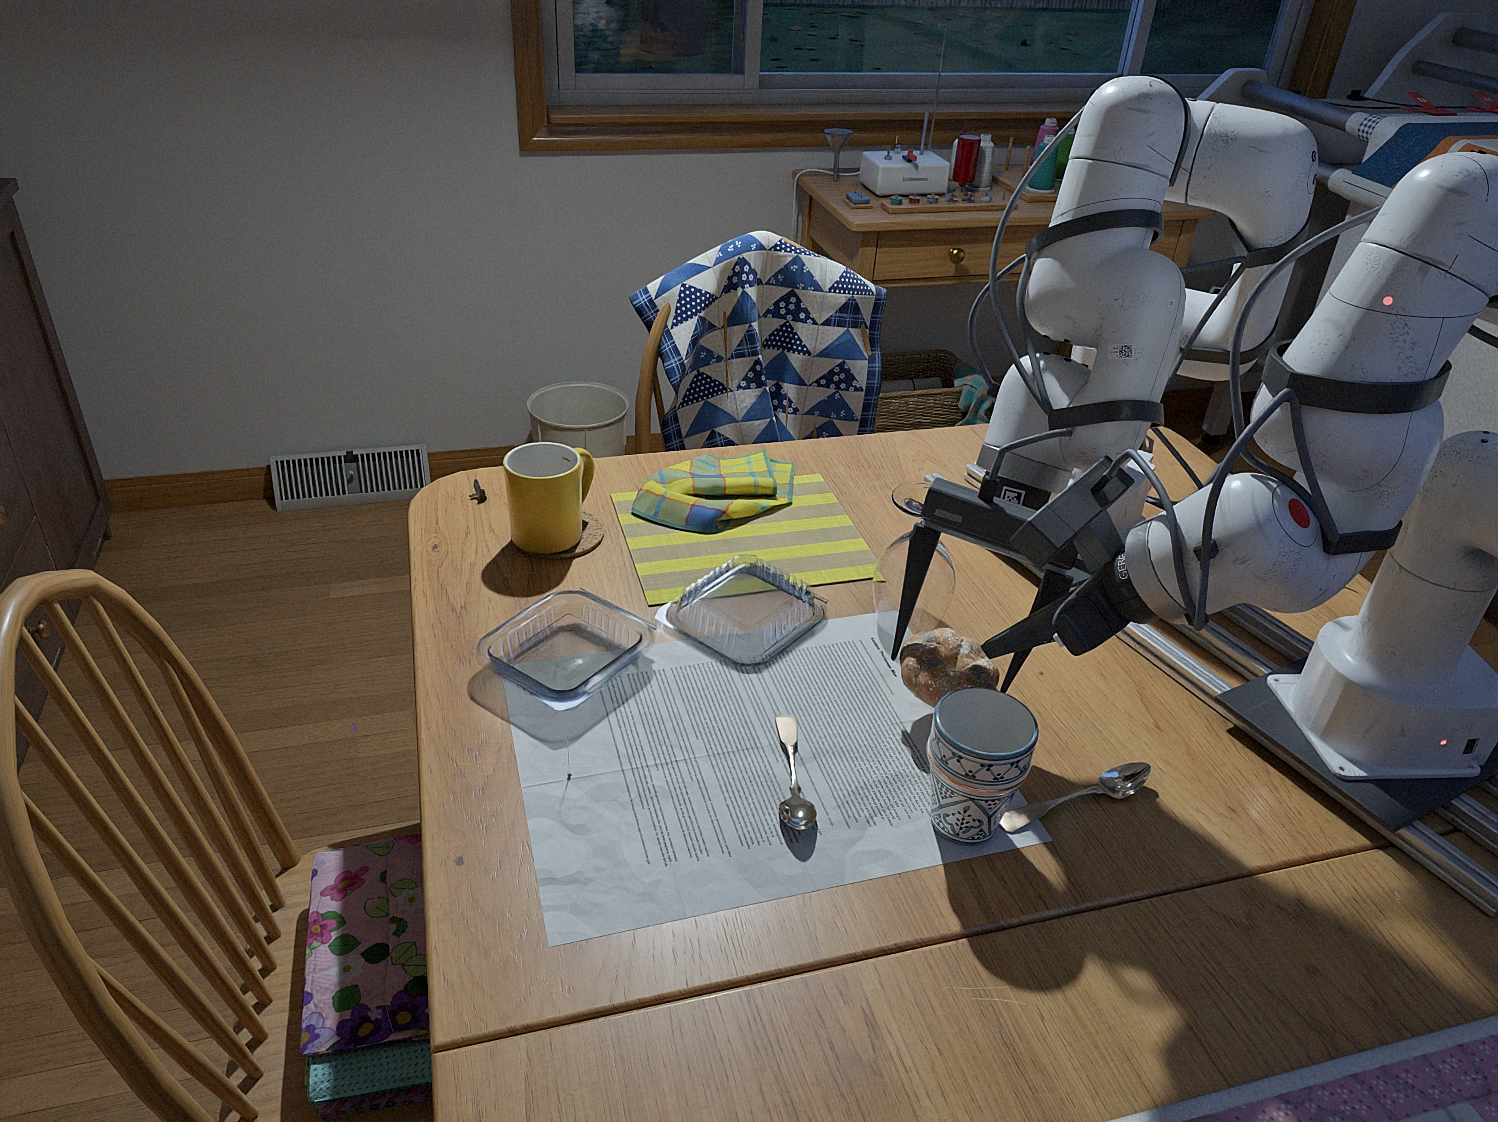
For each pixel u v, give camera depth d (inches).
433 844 32.75
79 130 84.63
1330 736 36.29
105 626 35.74
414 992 39.44
